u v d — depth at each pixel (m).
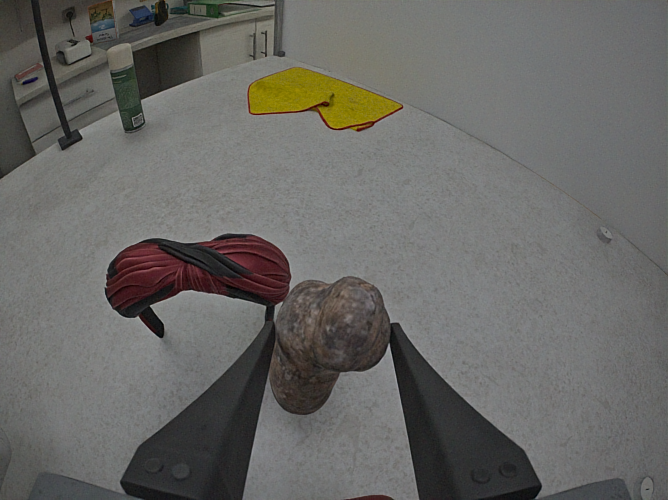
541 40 0.508
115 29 1.150
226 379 0.098
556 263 0.510
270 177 0.574
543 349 0.402
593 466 0.290
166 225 0.483
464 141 0.732
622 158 0.515
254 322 0.398
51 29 1.039
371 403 0.347
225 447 0.071
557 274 0.494
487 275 0.478
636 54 0.378
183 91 0.798
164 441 0.067
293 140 0.656
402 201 0.564
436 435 0.075
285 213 0.520
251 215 0.511
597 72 0.462
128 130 0.646
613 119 0.489
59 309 0.367
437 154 0.677
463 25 0.603
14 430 0.247
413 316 0.423
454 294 0.451
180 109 0.727
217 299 0.412
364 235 0.505
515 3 0.494
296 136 0.667
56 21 1.033
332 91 0.827
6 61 0.924
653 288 0.498
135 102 0.610
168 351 0.359
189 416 0.078
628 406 0.341
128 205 0.504
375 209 0.544
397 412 0.342
